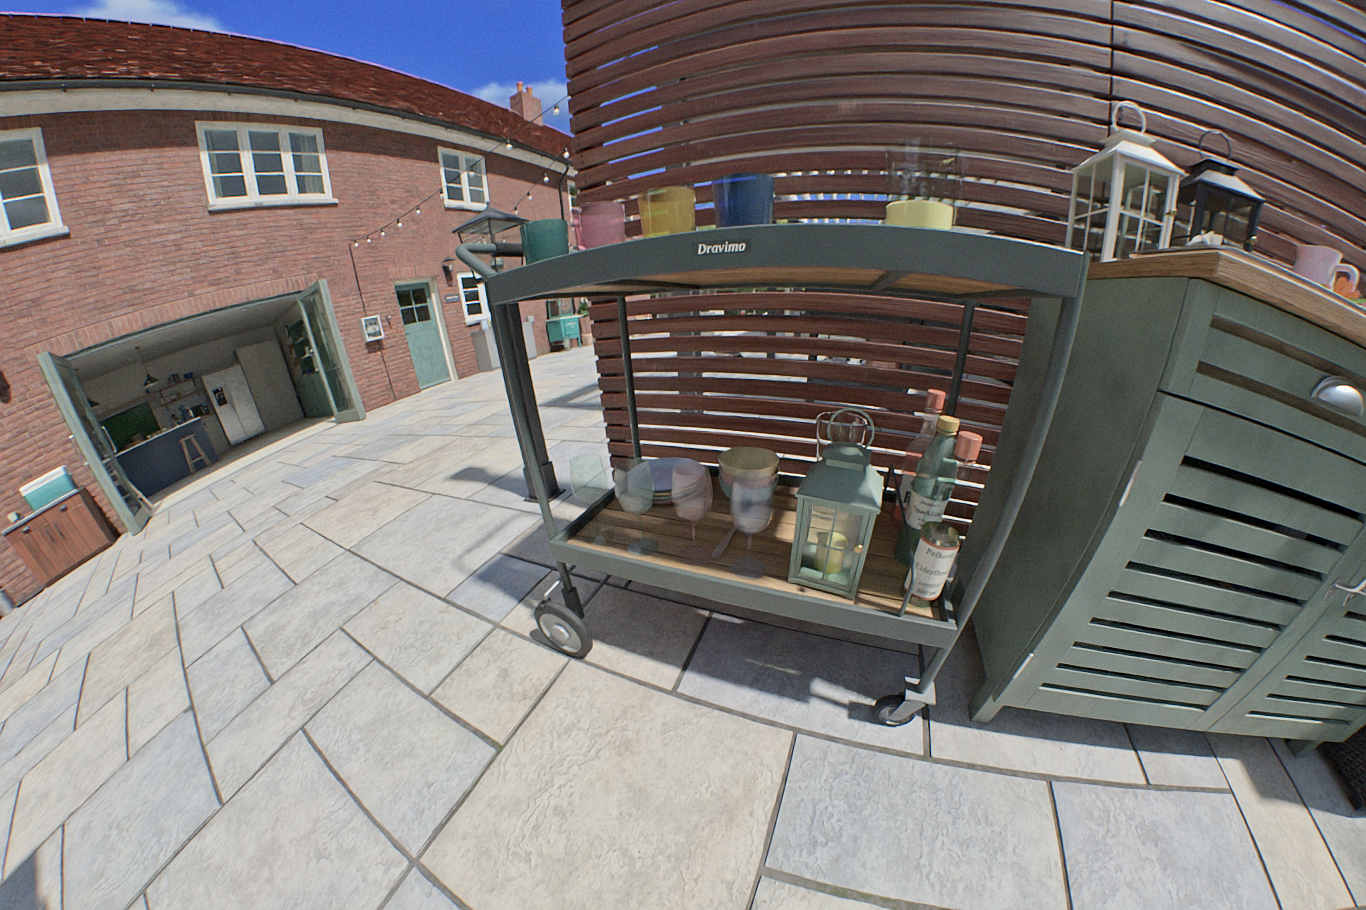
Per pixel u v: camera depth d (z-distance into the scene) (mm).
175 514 2244
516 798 599
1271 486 387
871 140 560
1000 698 556
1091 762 498
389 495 1873
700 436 1136
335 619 1013
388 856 472
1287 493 363
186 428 3790
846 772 613
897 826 512
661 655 895
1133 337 289
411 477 2083
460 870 475
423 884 444
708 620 992
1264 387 176
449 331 6093
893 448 923
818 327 842
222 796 471
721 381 1020
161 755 492
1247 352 171
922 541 514
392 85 3822
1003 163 473
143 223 1462
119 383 3067
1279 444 177
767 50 508
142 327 1853
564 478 1836
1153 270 234
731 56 538
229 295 2672
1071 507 437
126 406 3269
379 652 900
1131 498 317
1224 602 287
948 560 498
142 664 731
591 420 2729
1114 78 257
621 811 585
